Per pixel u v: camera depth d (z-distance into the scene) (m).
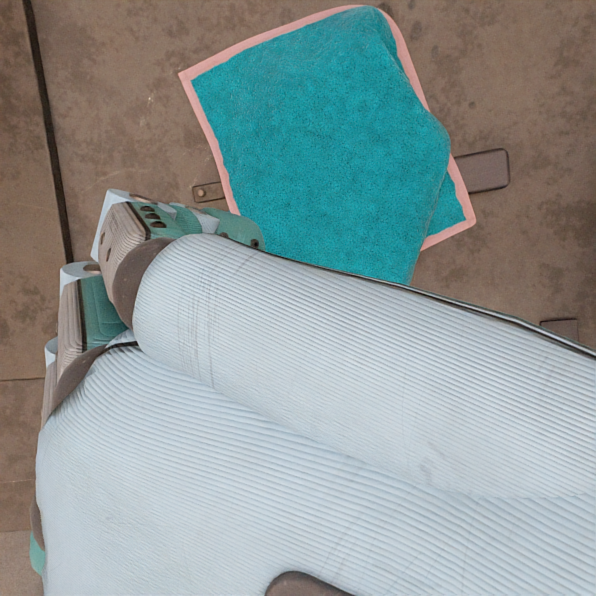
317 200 0.282
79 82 0.298
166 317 0.061
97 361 0.071
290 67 0.273
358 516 0.051
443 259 0.303
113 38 0.293
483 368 0.050
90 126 0.302
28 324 0.313
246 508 0.055
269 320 0.057
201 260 0.063
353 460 0.054
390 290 0.059
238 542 0.054
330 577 0.050
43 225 0.303
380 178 0.277
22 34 0.286
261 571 0.053
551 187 0.294
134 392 0.064
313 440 0.056
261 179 0.284
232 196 0.290
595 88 0.285
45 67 0.298
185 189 0.305
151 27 0.291
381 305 0.056
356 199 0.280
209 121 0.295
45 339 0.314
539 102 0.287
